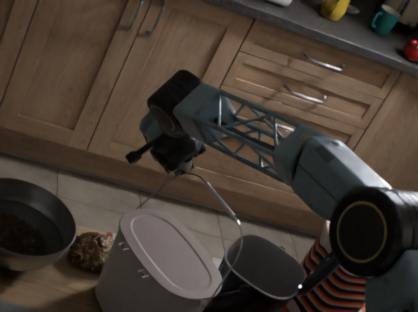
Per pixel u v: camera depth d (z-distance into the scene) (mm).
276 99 3071
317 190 1134
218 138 1355
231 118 1366
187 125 1353
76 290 1641
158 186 3325
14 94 2929
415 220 1046
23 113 2989
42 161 3188
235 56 2953
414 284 1011
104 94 2974
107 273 1592
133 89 2976
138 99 3012
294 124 1217
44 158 3183
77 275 1676
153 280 1473
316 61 2946
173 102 1369
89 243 1715
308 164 1148
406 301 1010
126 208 3190
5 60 2846
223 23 2864
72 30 2820
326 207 1120
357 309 1814
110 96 2982
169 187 3334
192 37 2891
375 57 2968
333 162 1123
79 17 2795
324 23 2965
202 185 3347
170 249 1556
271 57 2965
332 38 2903
